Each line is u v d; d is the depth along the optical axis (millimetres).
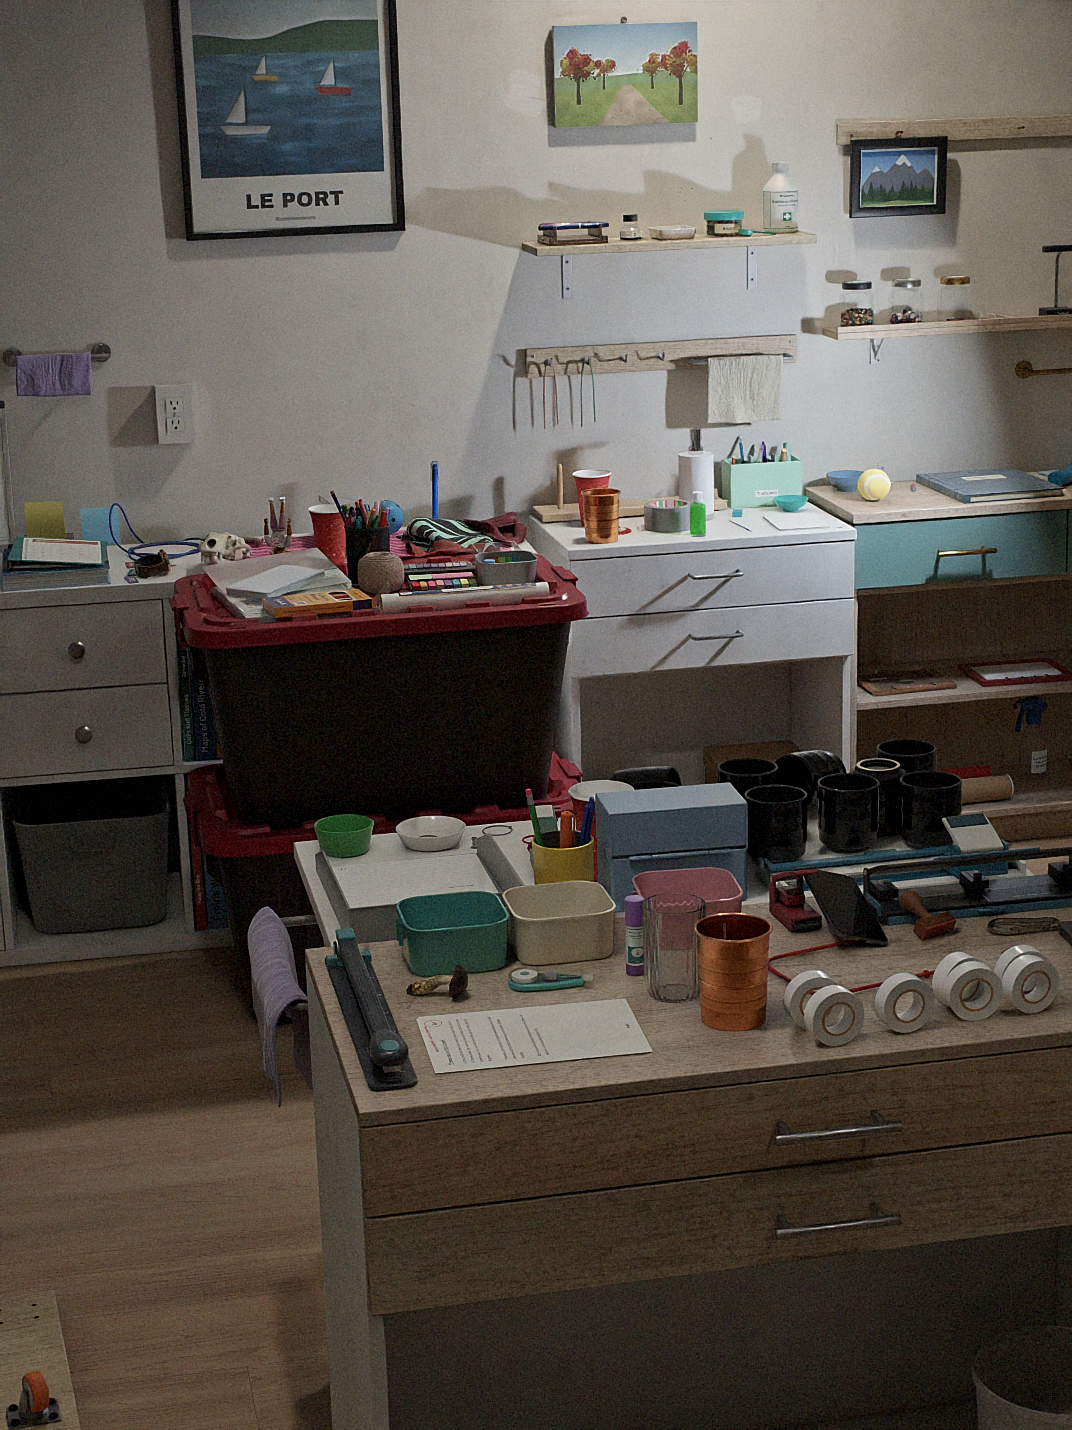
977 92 5164
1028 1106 2438
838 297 5218
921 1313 2990
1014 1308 3016
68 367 4846
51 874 4788
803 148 5119
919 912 2697
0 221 4826
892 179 5152
